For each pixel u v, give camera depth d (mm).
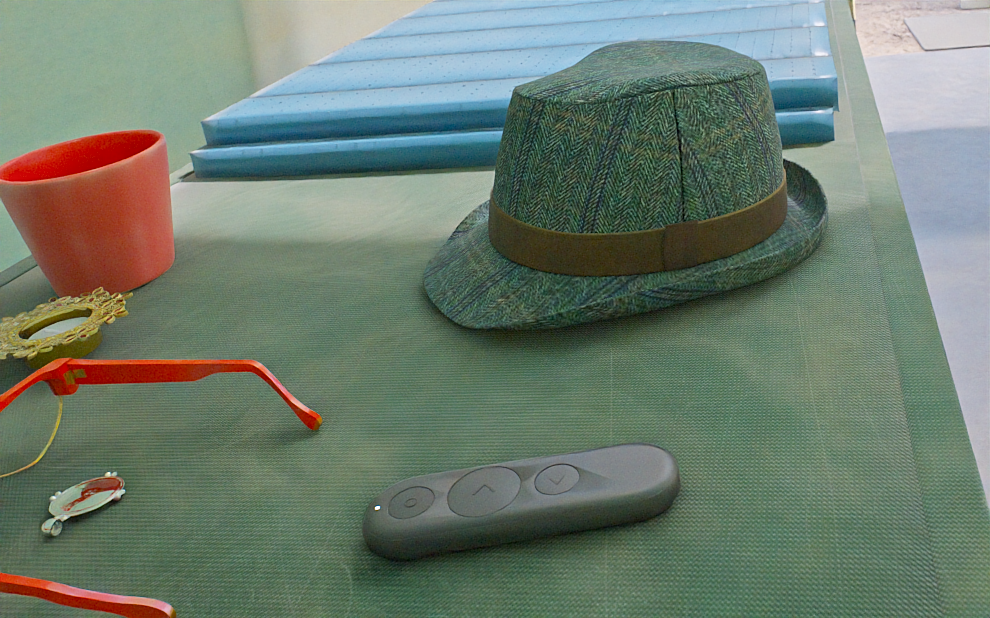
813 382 459
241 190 839
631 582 352
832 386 454
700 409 451
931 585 331
